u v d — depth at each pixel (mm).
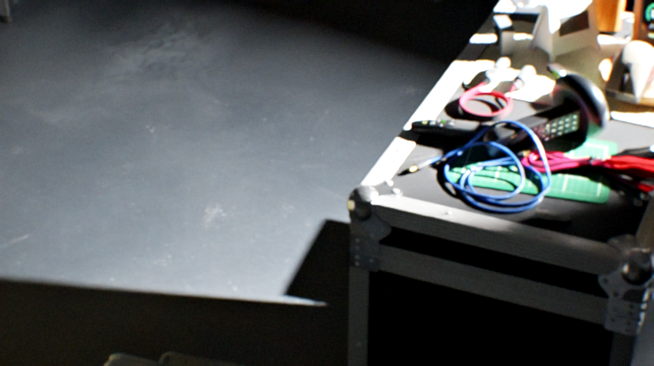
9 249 3156
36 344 2856
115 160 3496
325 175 3431
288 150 3536
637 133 2079
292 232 3215
